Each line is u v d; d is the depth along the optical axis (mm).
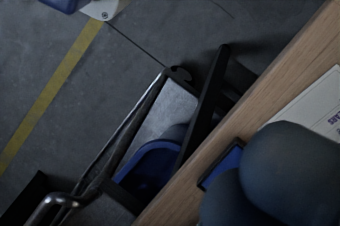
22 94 1785
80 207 851
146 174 1550
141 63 1628
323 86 590
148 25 1587
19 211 1658
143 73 1636
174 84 1450
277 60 608
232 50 1535
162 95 1469
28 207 1696
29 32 1710
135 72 1643
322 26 574
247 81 1548
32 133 1818
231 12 1505
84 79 1701
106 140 1741
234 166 635
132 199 922
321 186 69
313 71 590
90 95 1711
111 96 1690
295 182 69
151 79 1634
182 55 1583
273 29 1485
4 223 1587
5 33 1737
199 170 666
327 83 588
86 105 1726
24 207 1686
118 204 897
